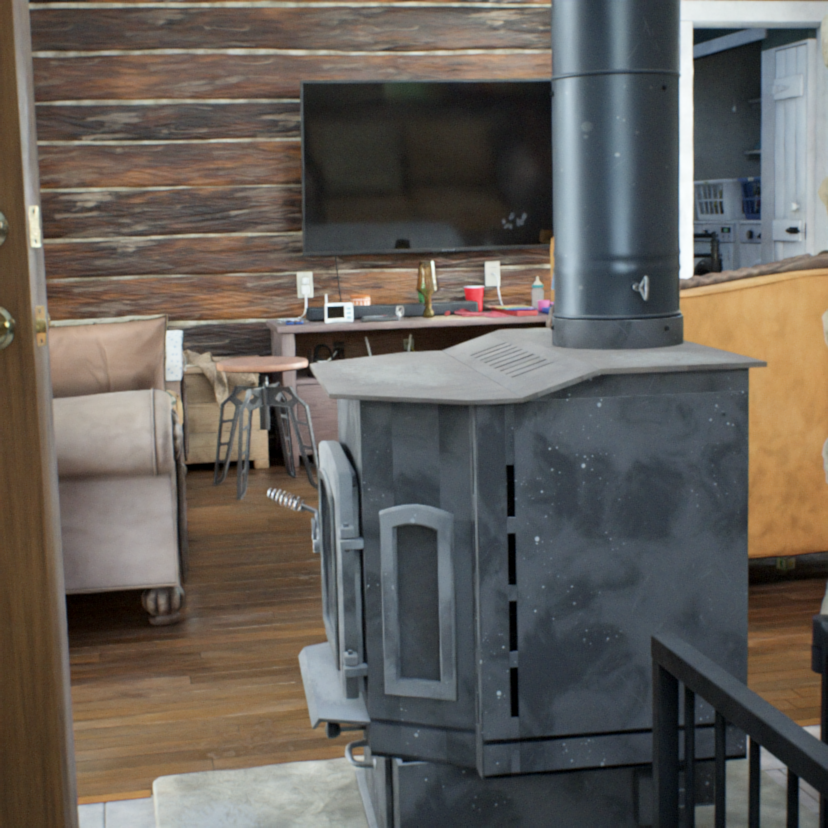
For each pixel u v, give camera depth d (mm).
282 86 6337
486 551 1977
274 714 3059
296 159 6389
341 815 2450
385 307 6259
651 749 2050
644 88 2153
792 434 3737
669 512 2007
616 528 1999
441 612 2040
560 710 2023
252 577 4233
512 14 6515
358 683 2143
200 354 6411
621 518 1998
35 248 1980
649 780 2113
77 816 2111
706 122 9193
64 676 2070
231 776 2635
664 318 2213
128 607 3939
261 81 6317
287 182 6396
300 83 6105
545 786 2124
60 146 6174
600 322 2200
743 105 9231
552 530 1986
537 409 1960
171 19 6203
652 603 2021
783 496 3786
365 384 2128
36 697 2056
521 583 1990
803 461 3769
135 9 6165
